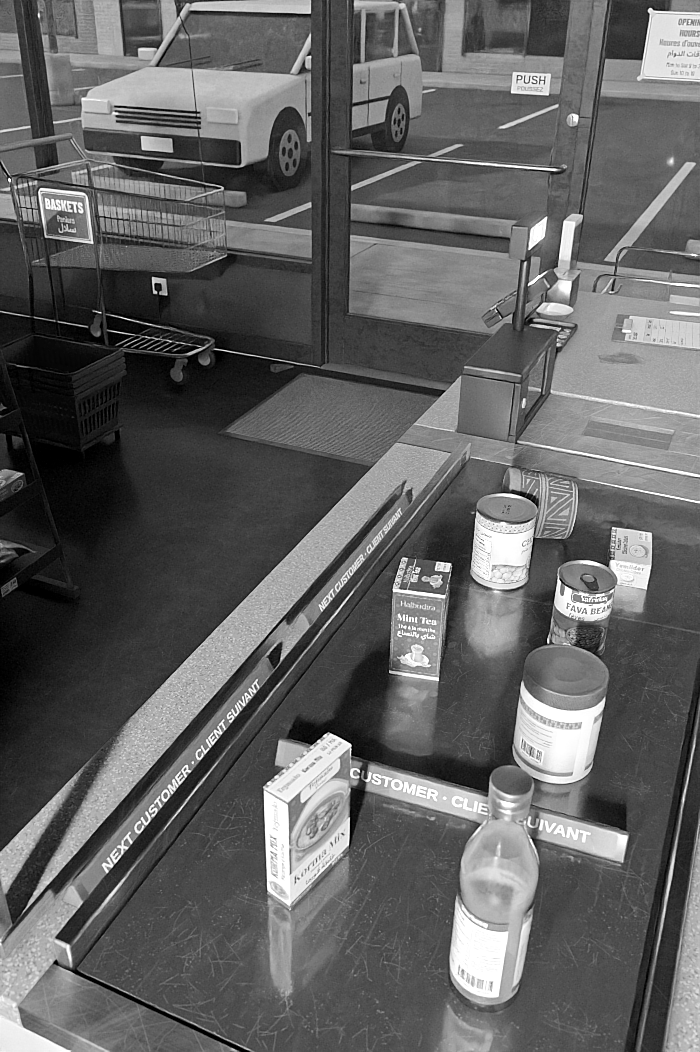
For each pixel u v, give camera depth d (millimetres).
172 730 1087
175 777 993
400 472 1678
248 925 863
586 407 1960
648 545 1389
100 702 2415
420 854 937
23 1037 813
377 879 910
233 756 1039
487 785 1020
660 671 1196
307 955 837
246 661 1165
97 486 3454
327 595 1296
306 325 4525
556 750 998
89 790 1004
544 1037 775
